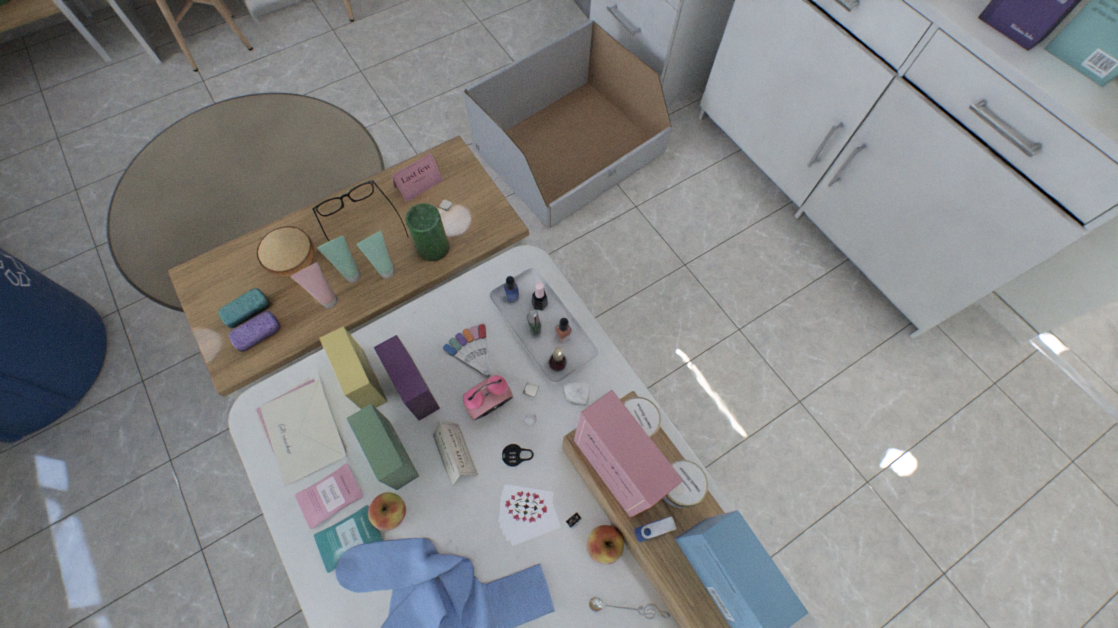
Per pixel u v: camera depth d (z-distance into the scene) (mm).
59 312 1677
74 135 2245
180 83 2367
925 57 1413
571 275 2000
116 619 1538
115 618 1539
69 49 2445
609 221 2098
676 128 2291
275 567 1596
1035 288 1777
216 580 1580
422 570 897
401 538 936
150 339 1882
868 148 1666
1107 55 1195
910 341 1906
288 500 960
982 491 1702
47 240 2040
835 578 1598
